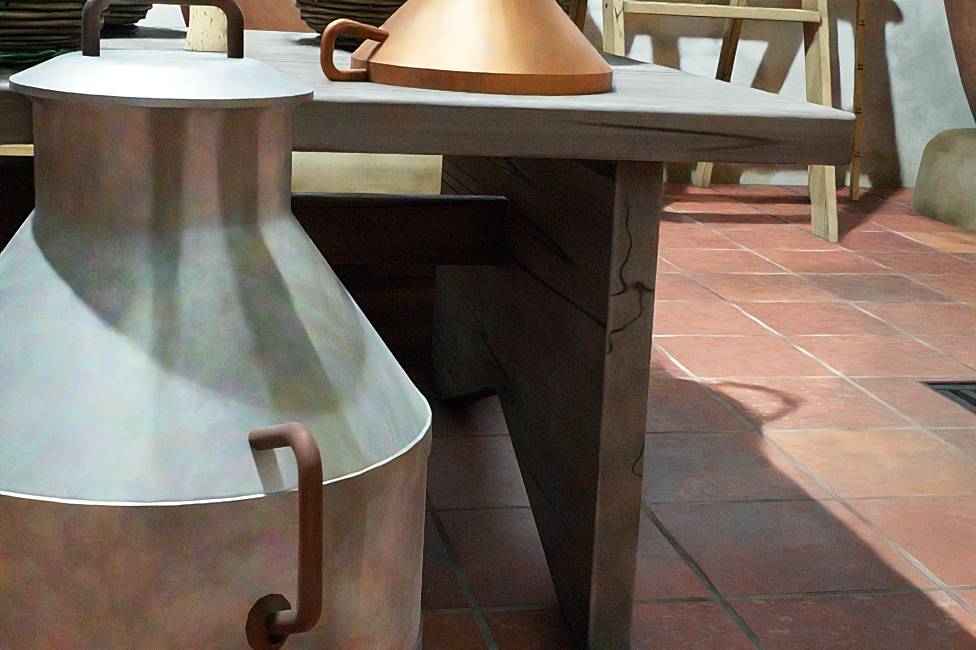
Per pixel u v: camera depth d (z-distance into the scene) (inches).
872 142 135.35
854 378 69.56
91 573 22.75
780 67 131.43
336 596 24.63
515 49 36.63
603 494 38.61
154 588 22.90
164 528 22.61
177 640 23.23
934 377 70.55
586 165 39.57
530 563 45.84
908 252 103.59
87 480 22.59
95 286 23.86
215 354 23.74
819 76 107.59
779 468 56.11
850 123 36.59
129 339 23.49
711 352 72.89
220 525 22.88
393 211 48.17
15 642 23.27
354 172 93.27
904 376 70.43
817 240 106.37
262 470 23.32
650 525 49.57
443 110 34.27
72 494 22.50
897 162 136.46
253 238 25.05
